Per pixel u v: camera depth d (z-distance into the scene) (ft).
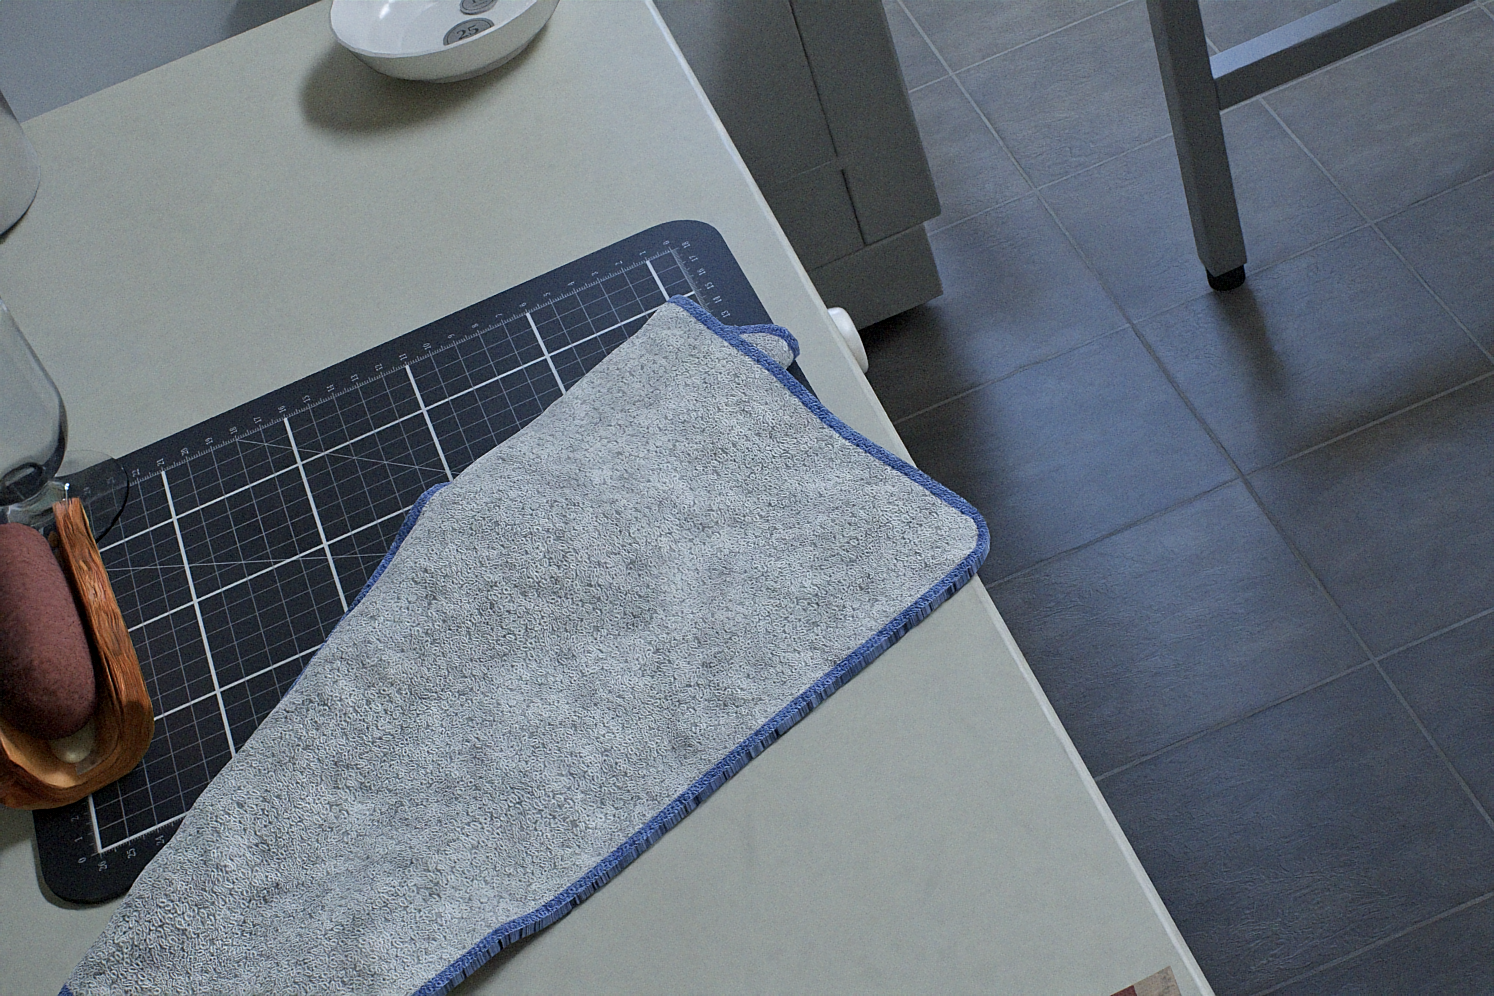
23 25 6.075
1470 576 6.542
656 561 2.871
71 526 3.091
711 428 2.987
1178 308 7.553
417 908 2.603
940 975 2.440
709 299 3.247
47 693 2.852
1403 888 5.937
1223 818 6.211
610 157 3.545
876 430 3.006
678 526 2.901
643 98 3.627
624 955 2.556
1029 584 6.927
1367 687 6.377
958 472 7.307
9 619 2.914
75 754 2.907
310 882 2.674
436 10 3.909
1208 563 6.810
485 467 2.965
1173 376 7.353
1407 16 7.162
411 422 3.231
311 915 2.632
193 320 3.533
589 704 2.759
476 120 3.701
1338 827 6.104
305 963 2.582
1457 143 7.746
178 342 3.505
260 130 3.837
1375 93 8.018
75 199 3.837
